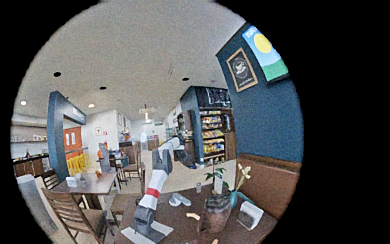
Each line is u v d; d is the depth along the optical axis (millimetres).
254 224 228
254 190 692
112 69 2079
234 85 1004
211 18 704
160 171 560
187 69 2460
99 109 4958
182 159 827
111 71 2151
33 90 1239
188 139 4551
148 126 10448
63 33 503
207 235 338
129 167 3050
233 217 392
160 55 1849
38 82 1151
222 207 329
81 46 1030
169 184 2756
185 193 824
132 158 5480
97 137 5357
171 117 7370
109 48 1365
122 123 6747
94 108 4621
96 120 5341
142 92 3858
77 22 468
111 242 866
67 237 640
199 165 3644
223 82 3121
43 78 1175
